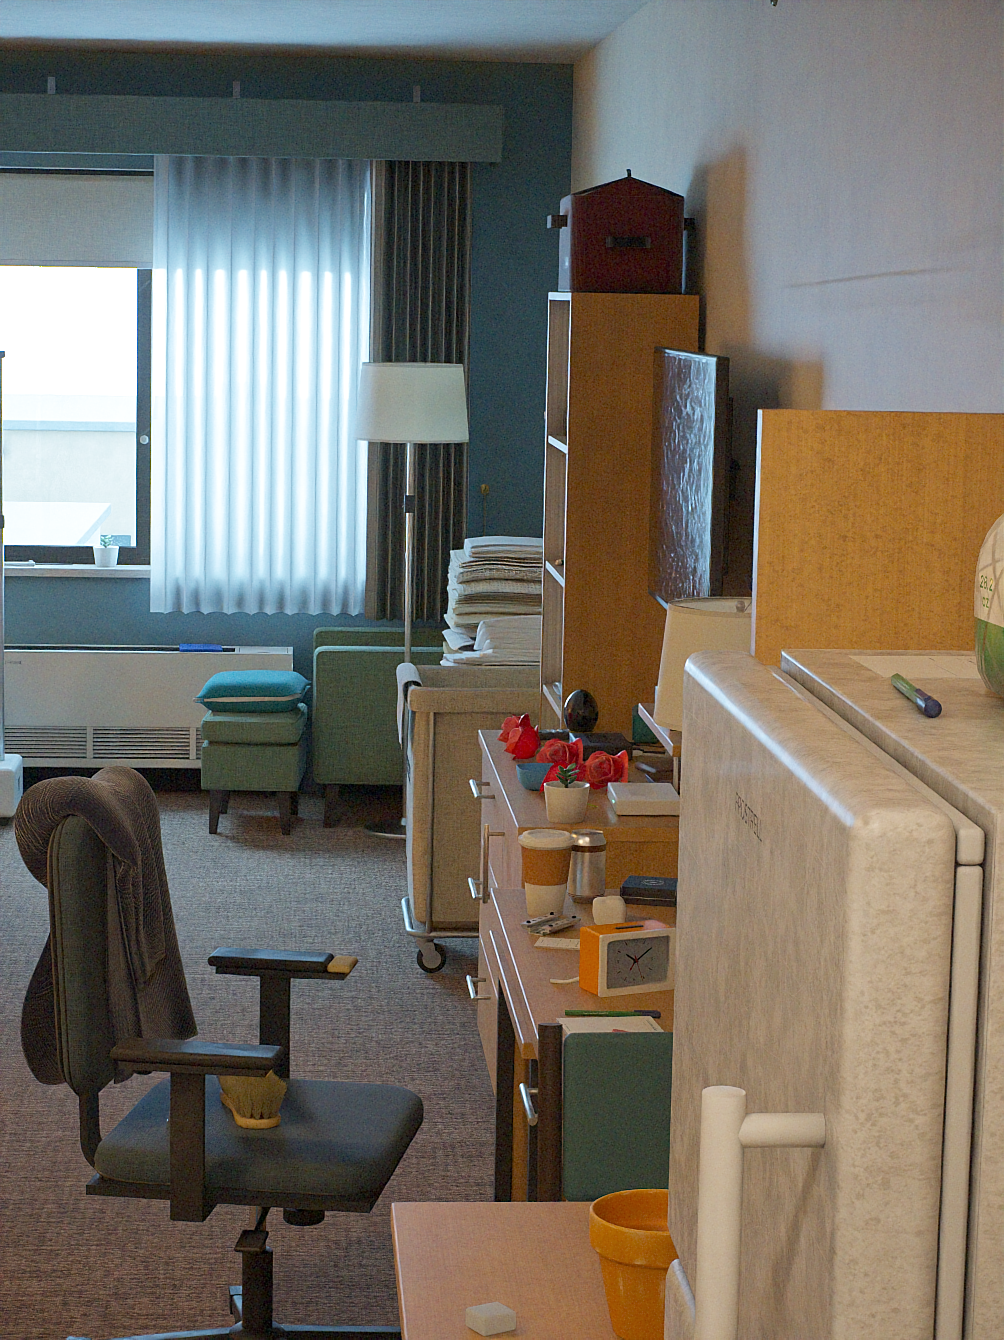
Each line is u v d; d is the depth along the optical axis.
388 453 9.782
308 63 9.776
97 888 4.299
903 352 4.406
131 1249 5.266
